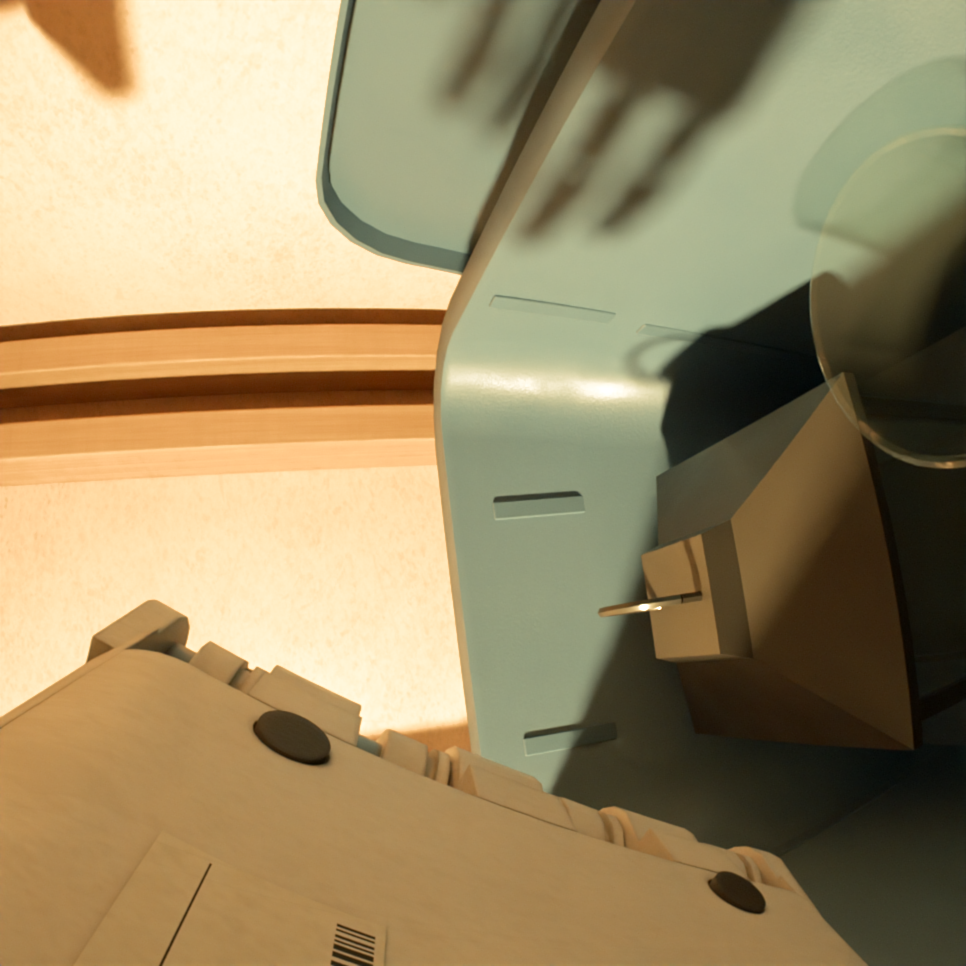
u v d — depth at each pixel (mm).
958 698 193
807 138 166
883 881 184
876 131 158
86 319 554
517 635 313
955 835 193
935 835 200
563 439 345
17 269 448
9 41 240
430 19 220
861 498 197
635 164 190
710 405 357
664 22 133
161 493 602
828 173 181
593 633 321
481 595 315
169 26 274
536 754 300
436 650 645
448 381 329
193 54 299
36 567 542
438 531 678
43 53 259
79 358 526
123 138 349
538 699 307
